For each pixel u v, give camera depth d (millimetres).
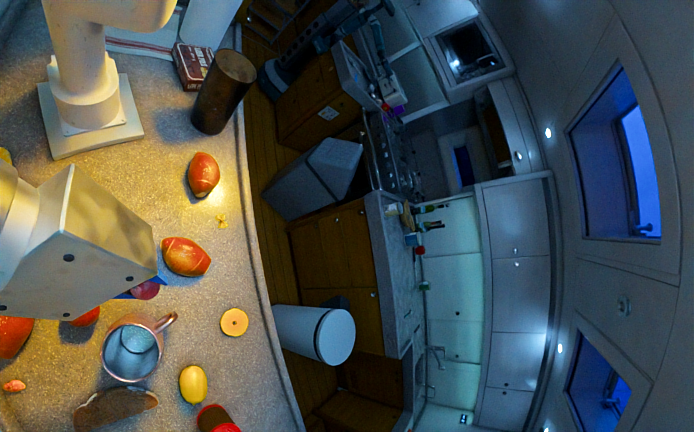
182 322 358
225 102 303
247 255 490
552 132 612
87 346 208
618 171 377
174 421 308
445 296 1615
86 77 107
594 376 565
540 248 917
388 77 1104
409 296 1423
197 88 336
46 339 152
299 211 1515
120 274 99
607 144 377
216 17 243
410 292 1445
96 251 70
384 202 1170
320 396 1903
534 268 966
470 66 850
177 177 347
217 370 406
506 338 1158
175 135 329
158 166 311
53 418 132
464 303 1507
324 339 1016
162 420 290
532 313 1010
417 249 1548
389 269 1092
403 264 1350
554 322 904
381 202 1135
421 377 1772
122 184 259
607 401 443
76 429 153
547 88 482
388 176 1355
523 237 983
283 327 1235
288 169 1277
